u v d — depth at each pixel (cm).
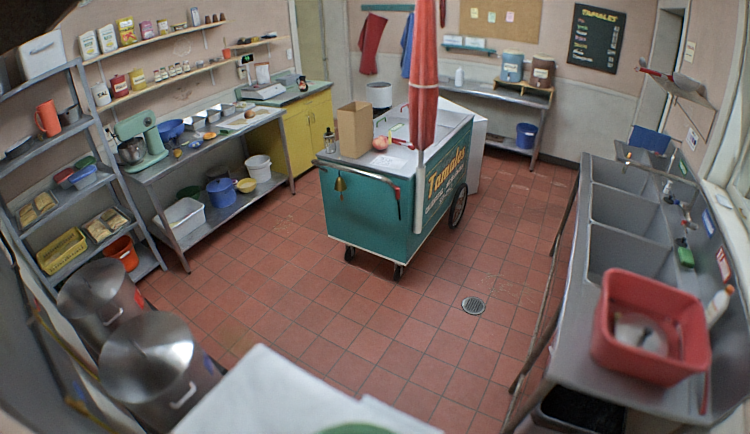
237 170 330.3
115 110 207.4
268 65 294.7
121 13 179.5
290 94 302.0
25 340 66.0
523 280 228.6
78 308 109.2
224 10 255.5
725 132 98.8
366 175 165.9
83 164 185.6
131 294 130.1
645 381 75.0
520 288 222.9
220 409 81.7
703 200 112.7
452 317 207.2
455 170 243.8
